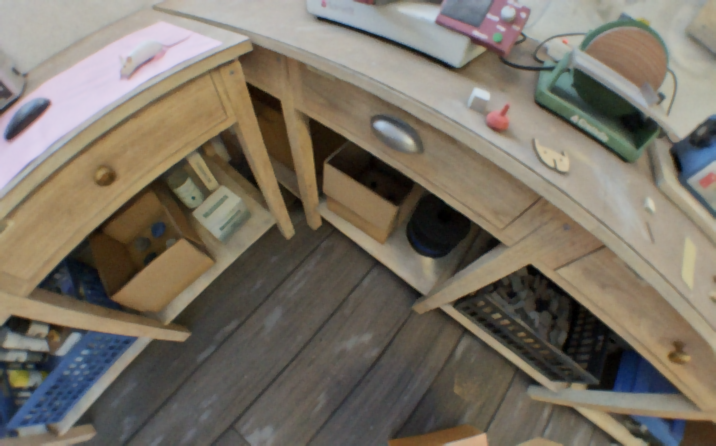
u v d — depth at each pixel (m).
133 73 0.290
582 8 0.377
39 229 0.245
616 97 0.252
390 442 0.668
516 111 0.286
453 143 0.314
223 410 0.694
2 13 0.225
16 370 0.382
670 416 0.285
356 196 0.706
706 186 0.201
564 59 0.251
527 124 0.274
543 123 0.281
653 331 0.243
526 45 0.452
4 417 0.284
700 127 0.203
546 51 0.438
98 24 0.440
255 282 0.933
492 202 0.336
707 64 0.247
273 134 0.876
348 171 0.883
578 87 0.281
